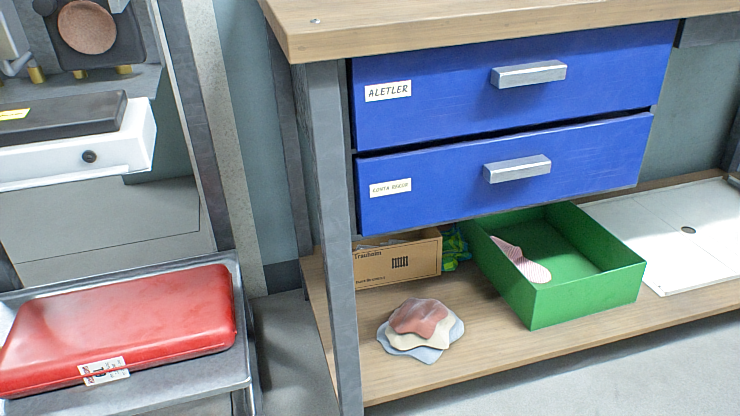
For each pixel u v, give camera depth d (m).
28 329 0.930
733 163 1.691
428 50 0.642
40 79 0.866
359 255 1.234
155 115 2.033
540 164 0.749
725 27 0.752
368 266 1.257
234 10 1.116
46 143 0.623
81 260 1.710
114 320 0.941
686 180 1.675
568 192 0.824
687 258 1.334
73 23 0.786
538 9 0.632
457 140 0.965
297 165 1.272
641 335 1.335
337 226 0.737
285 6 0.694
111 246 1.771
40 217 1.951
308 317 1.441
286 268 1.496
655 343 1.311
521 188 0.794
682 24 0.734
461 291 1.268
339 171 0.694
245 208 1.363
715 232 1.424
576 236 1.377
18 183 0.621
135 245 1.770
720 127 1.681
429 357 1.083
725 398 1.167
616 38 0.706
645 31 0.713
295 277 1.521
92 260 1.707
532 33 0.646
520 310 1.170
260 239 1.423
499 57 0.673
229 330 0.926
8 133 0.610
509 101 0.710
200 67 1.156
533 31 0.645
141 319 0.940
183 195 2.048
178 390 0.879
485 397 1.195
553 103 0.731
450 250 1.355
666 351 1.288
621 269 1.134
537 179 0.793
